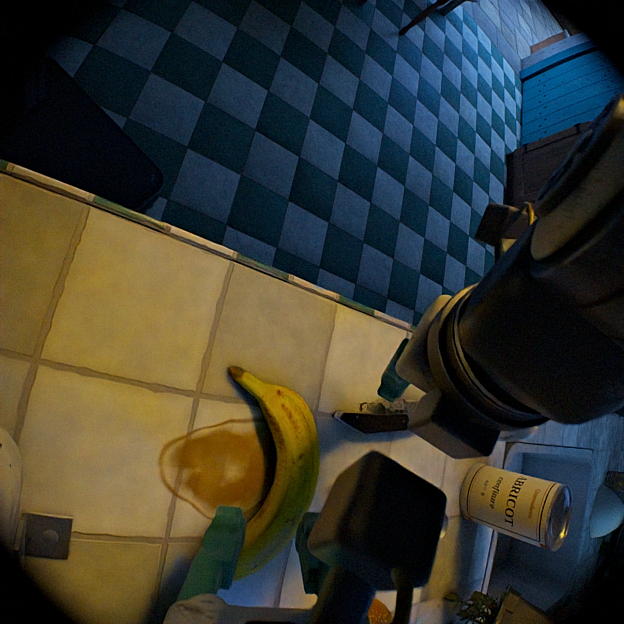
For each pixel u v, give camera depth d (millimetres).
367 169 1547
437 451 379
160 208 1018
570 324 96
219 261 245
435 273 1801
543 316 99
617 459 910
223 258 247
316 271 1348
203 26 1112
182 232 230
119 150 737
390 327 344
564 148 2027
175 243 227
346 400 306
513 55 2798
